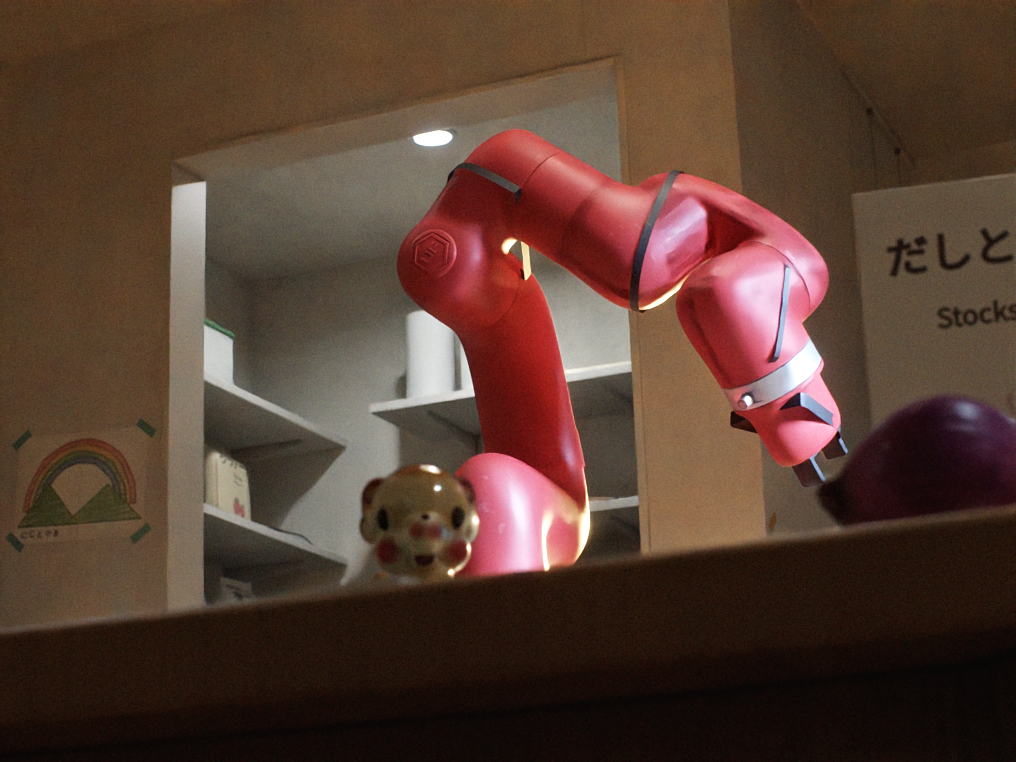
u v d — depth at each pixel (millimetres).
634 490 4638
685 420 3216
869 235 1060
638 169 3352
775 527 3167
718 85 3331
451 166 4518
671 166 3330
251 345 5132
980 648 623
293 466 5001
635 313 3285
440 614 655
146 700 691
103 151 3797
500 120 4293
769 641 611
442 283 1666
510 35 3509
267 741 742
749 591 617
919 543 600
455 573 1602
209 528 4456
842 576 607
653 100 3371
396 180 4582
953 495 689
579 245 1631
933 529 599
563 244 1643
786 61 3667
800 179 3632
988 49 4033
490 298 1698
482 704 693
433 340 4704
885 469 698
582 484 1734
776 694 672
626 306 1634
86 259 3752
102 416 3654
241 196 4636
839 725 661
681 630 622
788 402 1586
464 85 3521
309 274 5114
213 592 4805
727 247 1646
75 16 3766
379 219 4803
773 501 3182
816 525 3397
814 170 3738
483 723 710
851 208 3971
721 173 3292
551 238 1649
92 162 3801
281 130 3640
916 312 1043
